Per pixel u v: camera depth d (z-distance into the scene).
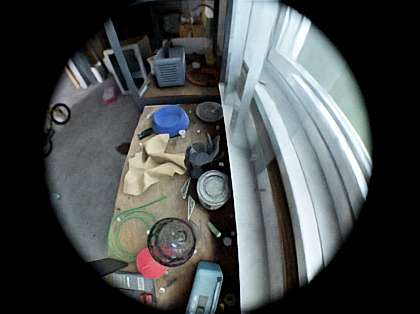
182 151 0.466
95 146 1.438
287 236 0.175
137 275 0.240
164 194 0.384
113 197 1.122
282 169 0.194
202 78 0.664
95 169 1.270
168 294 0.236
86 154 1.372
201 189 0.296
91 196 1.104
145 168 0.403
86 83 2.249
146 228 0.329
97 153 1.384
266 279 0.177
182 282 0.257
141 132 0.494
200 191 0.294
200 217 0.352
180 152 0.464
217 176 0.320
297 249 0.135
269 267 0.186
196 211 0.361
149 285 0.229
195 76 0.676
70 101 2.066
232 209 0.365
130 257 0.280
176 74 0.553
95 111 1.813
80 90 2.277
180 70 0.538
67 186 1.129
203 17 1.359
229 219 0.350
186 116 0.514
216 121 0.545
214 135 0.506
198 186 0.306
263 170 0.252
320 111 0.164
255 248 0.210
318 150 0.189
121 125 1.624
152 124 0.535
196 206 0.369
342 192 0.135
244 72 0.196
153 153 0.369
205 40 1.206
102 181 1.201
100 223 0.975
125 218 0.332
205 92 0.591
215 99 0.609
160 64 0.499
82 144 1.454
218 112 0.571
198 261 0.289
